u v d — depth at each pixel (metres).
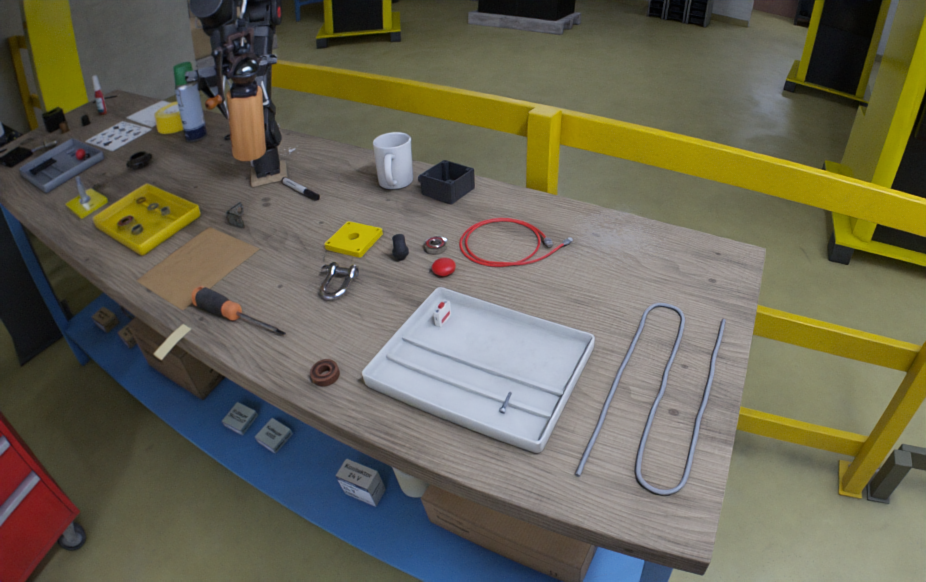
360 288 0.762
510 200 1.049
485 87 4.066
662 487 0.590
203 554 0.963
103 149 0.933
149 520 0.959
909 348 1.326
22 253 0.941
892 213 1.145
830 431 1.554
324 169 1.031
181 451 1.173
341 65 4.163
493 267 0.868
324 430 0.576
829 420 1.848
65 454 0.960
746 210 3.040
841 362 2.115
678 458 0.628
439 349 0.684
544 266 0.894
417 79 4.045
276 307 0.685
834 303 2.443
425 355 0.679
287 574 1.022
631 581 1.103
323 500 1.075
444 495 1.073
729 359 0.786
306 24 5.336
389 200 0.976
